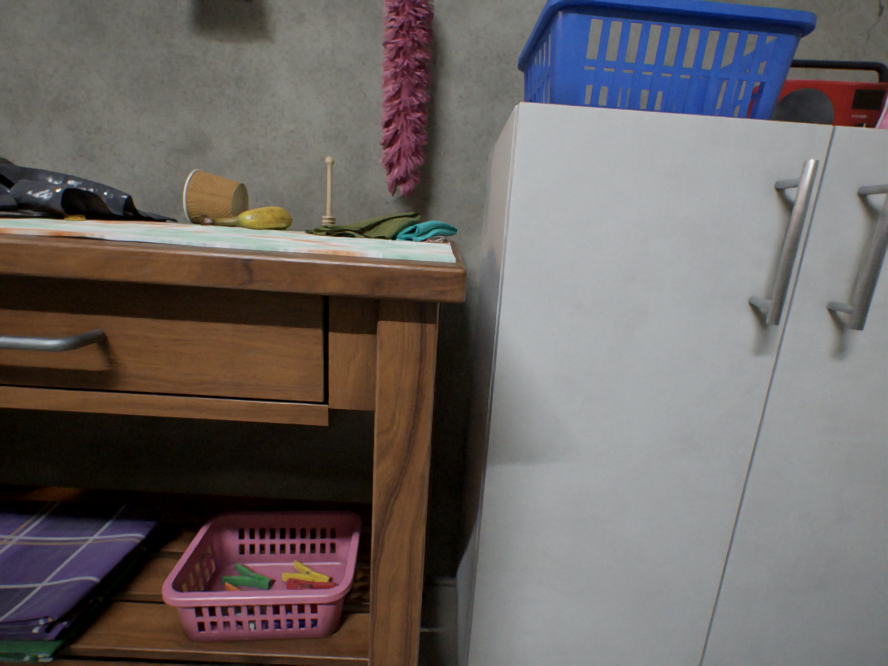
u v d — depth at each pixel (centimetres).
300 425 90.3
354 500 94.5
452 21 73.4
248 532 69.1
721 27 49.3
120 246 28.0
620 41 49.4
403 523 34.8
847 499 56.0
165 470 92.5
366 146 77.9
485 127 77.3
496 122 77.1
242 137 77.4
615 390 52.2
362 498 94.4
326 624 57.9
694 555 57.7
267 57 74.4
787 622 60.4
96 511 73.1
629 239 48.1
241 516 68.6
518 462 54.4
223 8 72.7
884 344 51.2
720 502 55.9
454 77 75.4
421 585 36.3
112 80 75.1
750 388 52.3
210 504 84.1
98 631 57.7
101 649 55.6
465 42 74.2
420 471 33.7
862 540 57.4
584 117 45.2
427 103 76.3
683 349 51.1
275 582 66.9
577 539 57.0
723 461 54.6
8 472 92.3
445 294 28.7
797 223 43.7
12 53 74.0
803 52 74.9
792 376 52.0
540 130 45.4
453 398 89.2
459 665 73.7
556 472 54.7
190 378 32.9
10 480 92.7
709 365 51.6
